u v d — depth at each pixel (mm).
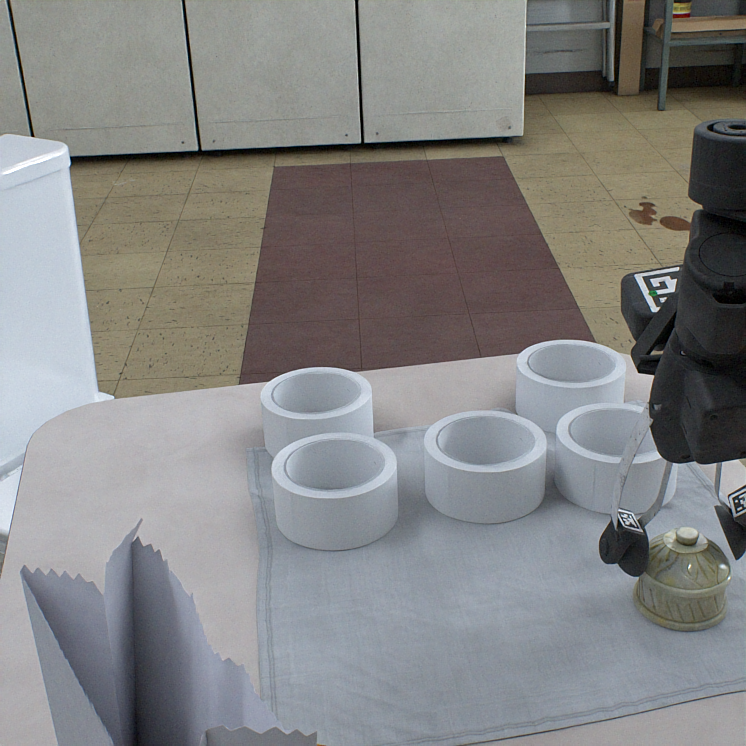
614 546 758
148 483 967
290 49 4370
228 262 3498
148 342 2986
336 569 845
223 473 977
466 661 749
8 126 4471
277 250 3577
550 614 789
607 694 716
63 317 1661
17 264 1563
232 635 783
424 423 1042
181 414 1076
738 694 713
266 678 742
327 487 943
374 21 4332
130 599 440
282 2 4290
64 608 409
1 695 738
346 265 3436
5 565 868
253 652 767
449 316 3063
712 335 567
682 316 590
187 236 3730
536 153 4454
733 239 570
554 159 4369
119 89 4419
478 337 2935
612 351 1050
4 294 1555
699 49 5290
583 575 825
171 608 422
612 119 4881
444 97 4475
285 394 1027
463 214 3823
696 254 566
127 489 959
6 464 1611
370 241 3619
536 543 865
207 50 4362
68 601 407
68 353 1687
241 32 4335
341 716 708
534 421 1022
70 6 4271
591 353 1061
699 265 561
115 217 3937
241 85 4427
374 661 753
